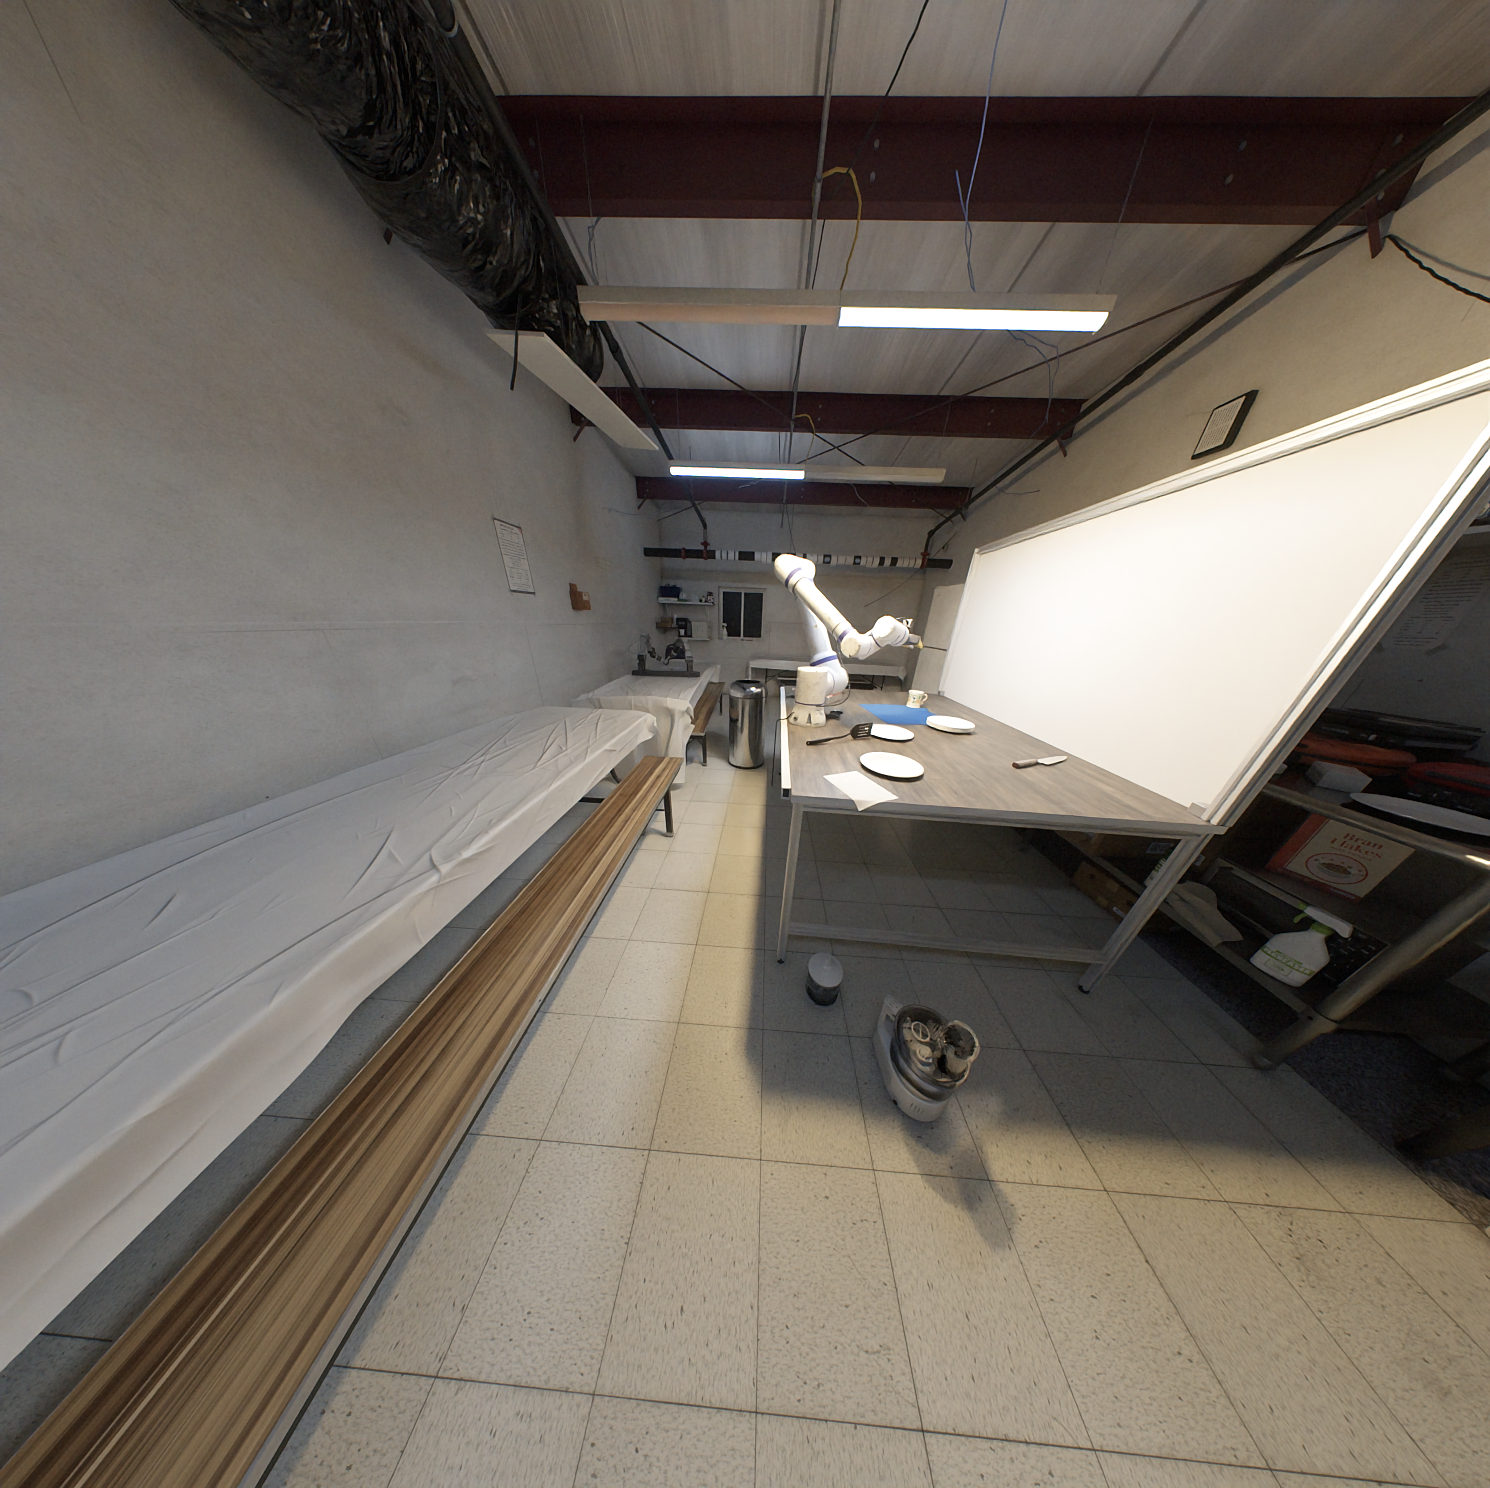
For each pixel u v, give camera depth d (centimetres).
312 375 127.6
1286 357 159.8
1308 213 135.7
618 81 123.1
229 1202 77.5
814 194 134.9
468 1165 84.1
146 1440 37.1
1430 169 126.2
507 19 111.6
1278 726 85.4
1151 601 119.4
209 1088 45.4
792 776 114.1
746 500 426.2
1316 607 82.6
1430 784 98.6
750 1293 69.7
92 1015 48.9
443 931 144.3
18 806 81.2
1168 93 120.4
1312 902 110.6
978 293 143.6
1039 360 227.4
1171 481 113.1
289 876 74.9
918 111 127.0
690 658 335.9
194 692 105.2
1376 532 74.9
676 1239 75.4
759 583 536.8
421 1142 58.6
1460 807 92.7
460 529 191.1
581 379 172.0
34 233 79.4
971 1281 72.1
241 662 114.3
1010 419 273.1
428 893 73.8
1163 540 117.0
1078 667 146.5
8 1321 33.6
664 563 537.6
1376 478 75.4
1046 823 101.3
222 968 55.8
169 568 99.6
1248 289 145.8
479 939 94.8
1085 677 142.9
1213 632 101.8
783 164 135.4
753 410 278.5
